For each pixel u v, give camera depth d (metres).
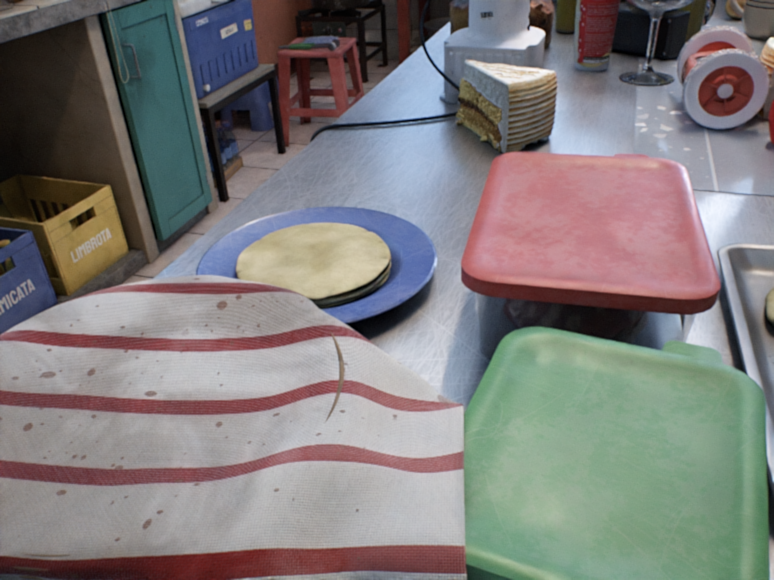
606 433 0.299
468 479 0.281
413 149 0.777
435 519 0.258
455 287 0.525
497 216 0.461
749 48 0.831
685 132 0.781
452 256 0.565
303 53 3.142
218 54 2.740
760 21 1.104
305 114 3.286
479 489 0.276
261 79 2.995
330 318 0.361
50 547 0.245
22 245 1.960
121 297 0.383
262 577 0.243
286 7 4.351
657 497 0.269
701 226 0.431
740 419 0.300
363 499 0.267
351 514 0.264
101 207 2.228
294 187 0.701
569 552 0.250
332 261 0.526
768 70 0.782
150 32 2.232
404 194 0.674
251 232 0.587
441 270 0.547
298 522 0.258
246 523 0.251
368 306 0.481
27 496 0.269
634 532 0.256
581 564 0.245
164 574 0.239
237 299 0.381
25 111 2.239
